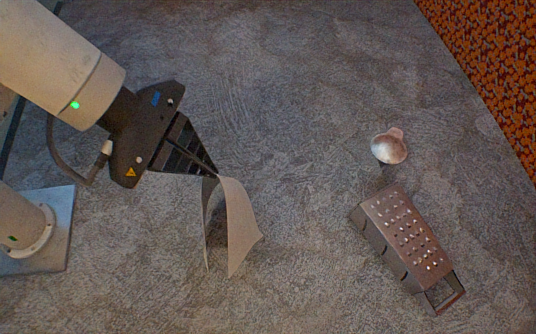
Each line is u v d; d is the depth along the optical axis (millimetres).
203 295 559
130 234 615
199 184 674
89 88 259
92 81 259
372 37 935
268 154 714
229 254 421
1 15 203
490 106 787
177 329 528
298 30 946
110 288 561
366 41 924
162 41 916
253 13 989
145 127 321
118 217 633
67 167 292
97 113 272
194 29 945
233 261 440
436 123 766
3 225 495
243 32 938
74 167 693
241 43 912
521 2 628
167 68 856
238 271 581
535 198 660
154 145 330
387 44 920
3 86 260
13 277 563
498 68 739
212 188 593
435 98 810
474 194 665
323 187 672
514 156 719
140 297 554
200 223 628
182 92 353
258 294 561
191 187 670
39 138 734
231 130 749
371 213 566
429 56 897
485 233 619
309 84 829
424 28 968
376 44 918
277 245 607
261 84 827
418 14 1009
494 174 692
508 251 598
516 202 655
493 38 737
